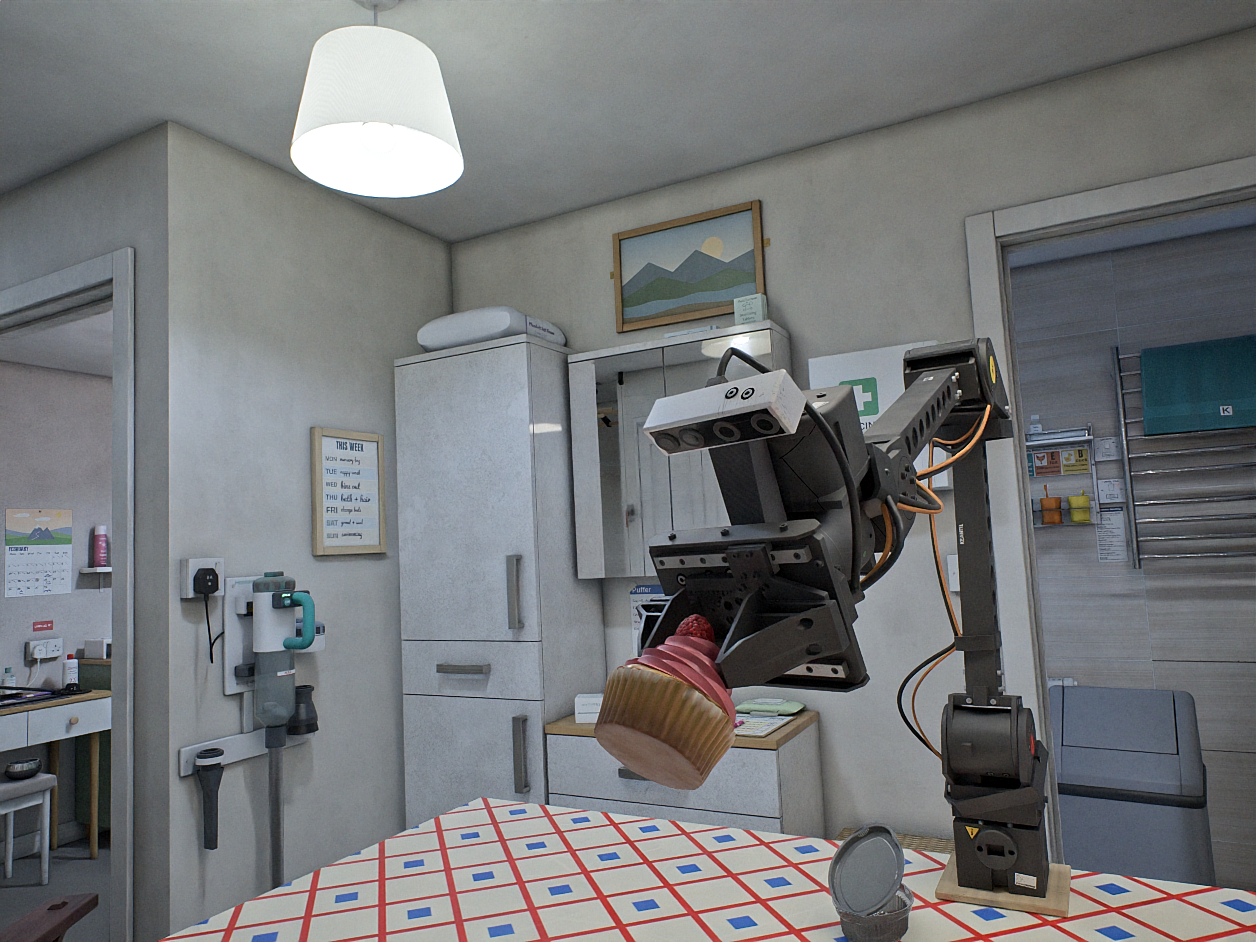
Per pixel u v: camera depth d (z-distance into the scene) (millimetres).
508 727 2213
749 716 2119
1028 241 2044
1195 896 869
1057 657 3265
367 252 2500
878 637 2115
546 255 2659
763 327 2129
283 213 2240
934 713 2043
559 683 2253
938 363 884
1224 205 1862
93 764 3915
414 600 2389
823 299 2229
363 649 2354
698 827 1156
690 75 1892
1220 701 3014
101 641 4179
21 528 4089
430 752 2332
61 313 2230
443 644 2331
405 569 2411
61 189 2171
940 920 844
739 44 1783
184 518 1920
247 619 2024
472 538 2304
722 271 2363
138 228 2002
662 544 476
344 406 2369
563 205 2571
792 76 1917
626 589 2460
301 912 941
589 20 1677
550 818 1227
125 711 1898
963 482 948
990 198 2046
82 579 4318
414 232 2690
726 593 457
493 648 2250
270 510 2124
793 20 1710
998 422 938
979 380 867
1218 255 3089
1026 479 2020
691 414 460
